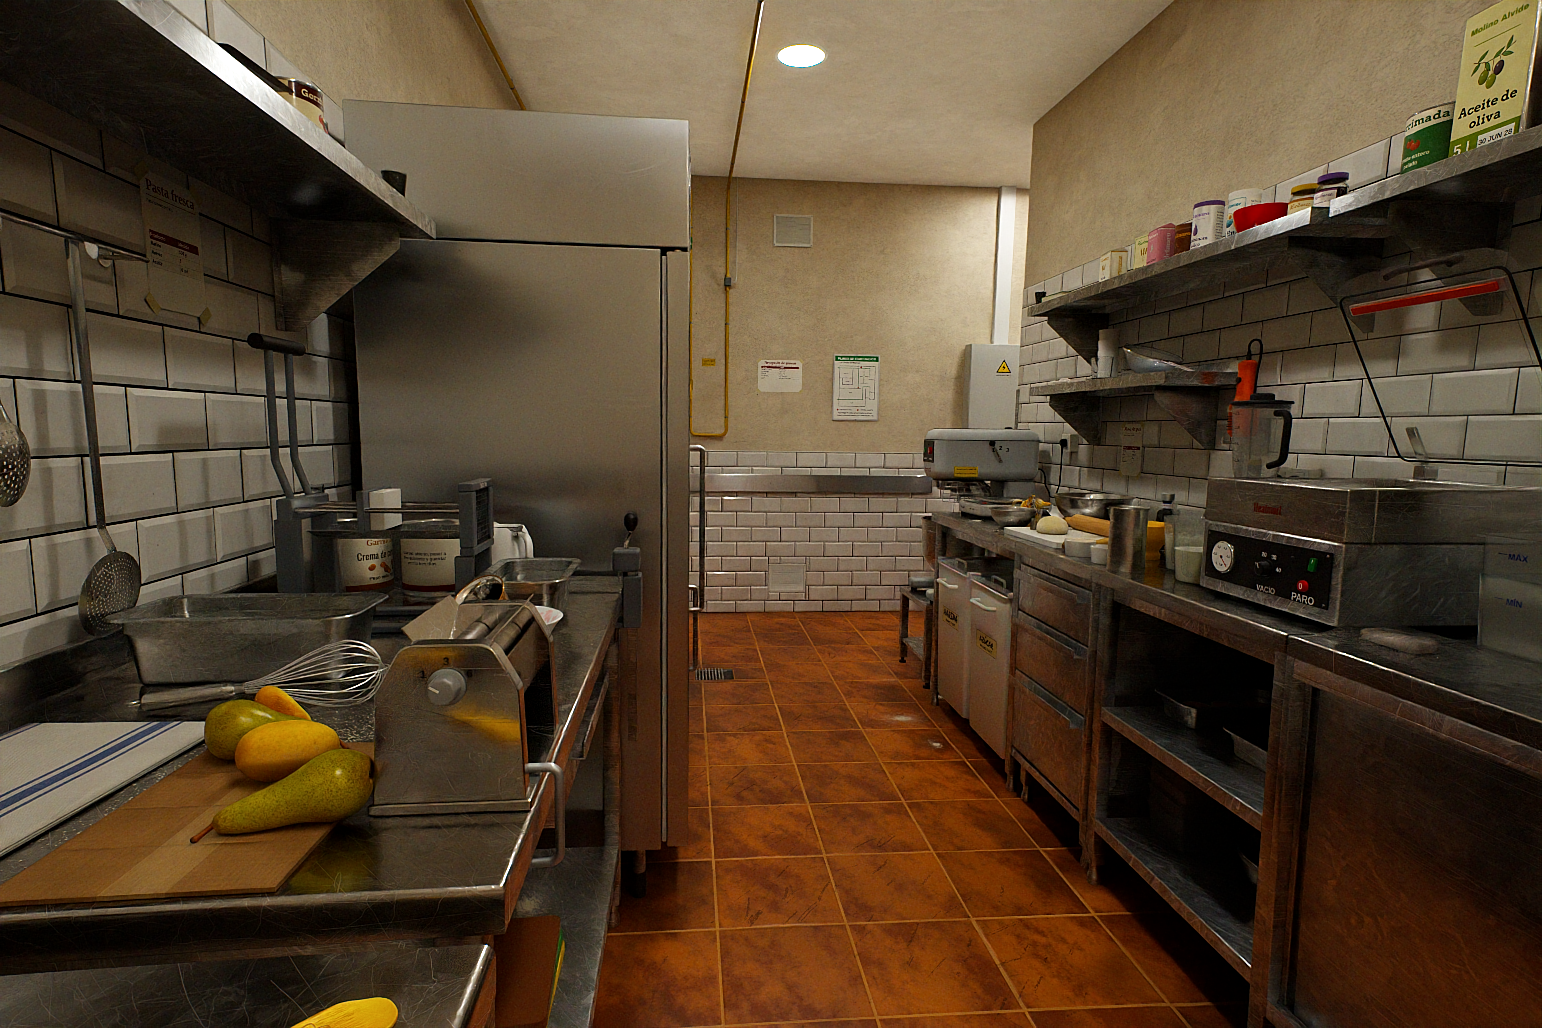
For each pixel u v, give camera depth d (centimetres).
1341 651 141.0
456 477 199.8
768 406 546.1
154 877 66.0
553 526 203.4
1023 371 440.1
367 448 197.1
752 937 204.2
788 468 551.8
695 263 530.6
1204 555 190.5
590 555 205.2
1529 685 124.0
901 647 443.7
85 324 111.2
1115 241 348.9
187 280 140.0
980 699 315.0
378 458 197.6
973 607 320.7
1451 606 154.7
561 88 394.6
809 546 559.5
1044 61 359.9
